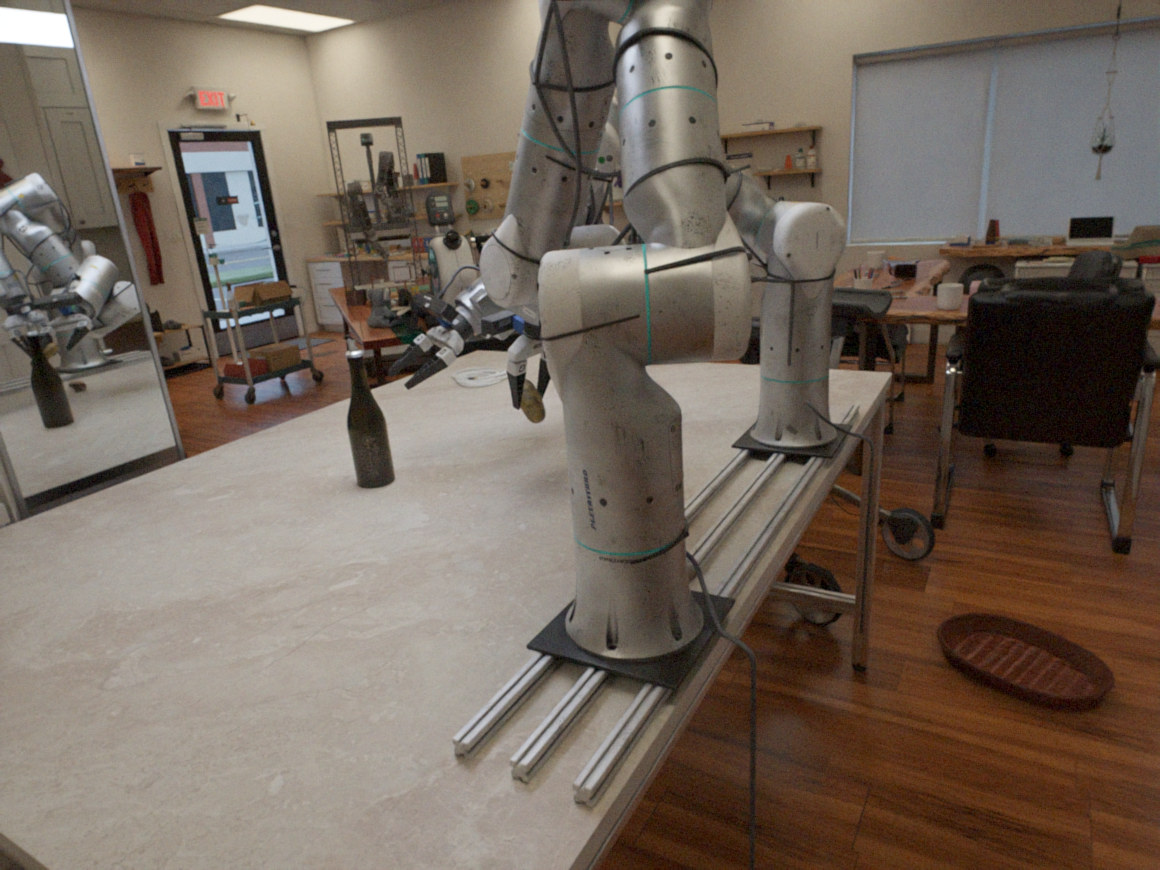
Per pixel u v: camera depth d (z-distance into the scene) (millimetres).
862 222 5840
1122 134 4870
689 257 706
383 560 1134
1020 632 2227
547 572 1062
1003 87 5110
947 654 2200
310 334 8330
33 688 885
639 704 754
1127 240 4927
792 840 1638
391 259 7537
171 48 6684
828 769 1823
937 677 2112
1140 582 2479
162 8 6299
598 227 1123
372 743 756
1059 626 2289
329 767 728
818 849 1611
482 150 7239
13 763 763
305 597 1045
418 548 1164
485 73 6955
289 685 857
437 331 1443
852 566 2726
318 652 916
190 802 697
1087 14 4697
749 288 698
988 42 5034
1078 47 4838
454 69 7104
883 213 5744
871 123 5586
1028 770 1768
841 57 5468
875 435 1922
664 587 807
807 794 1756
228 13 6624
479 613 973
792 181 5920
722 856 1614
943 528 2946
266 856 632
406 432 1731
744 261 701
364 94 7723
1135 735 1843
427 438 1677
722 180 754
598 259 715
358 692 836
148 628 997
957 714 1966
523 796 676
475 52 6936
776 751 1894
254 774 726
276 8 6615
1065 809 1654
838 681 2130
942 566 2677
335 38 7677
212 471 1576
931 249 5583
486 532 1200
